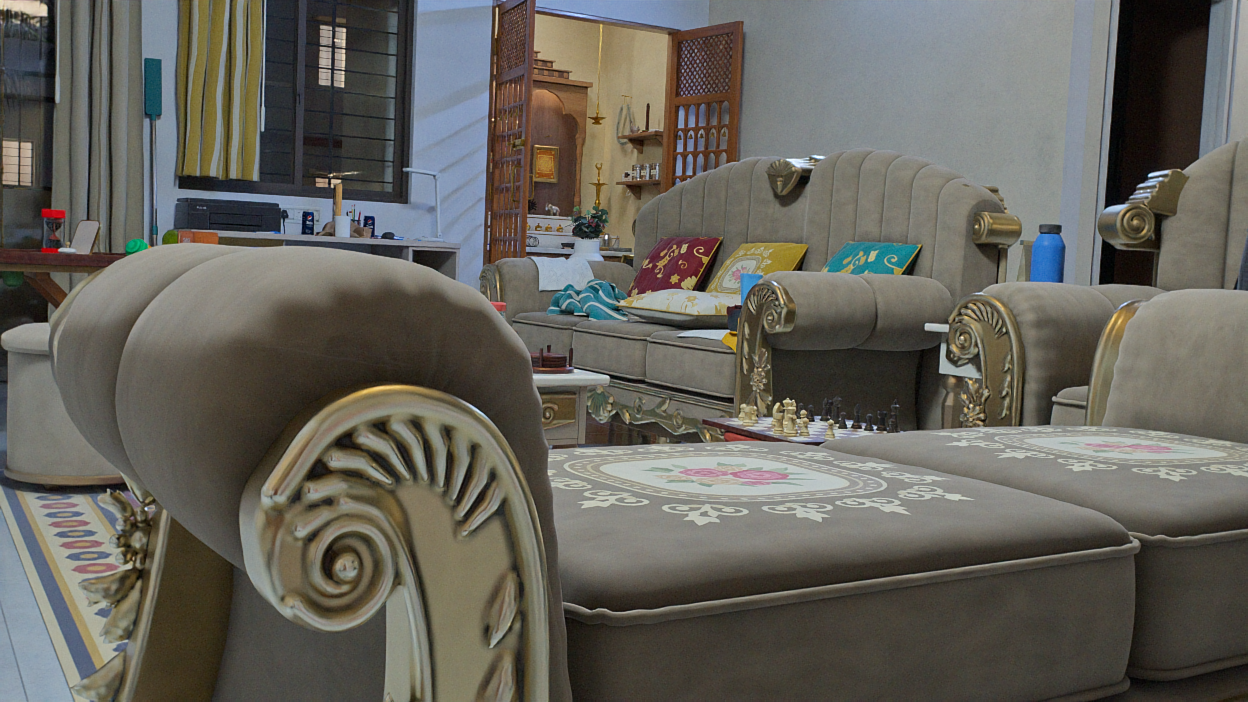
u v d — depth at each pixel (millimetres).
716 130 7110
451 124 6731
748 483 1163
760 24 7058
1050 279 3154
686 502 1034
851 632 942
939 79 5847
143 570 1216
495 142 6832
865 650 950
